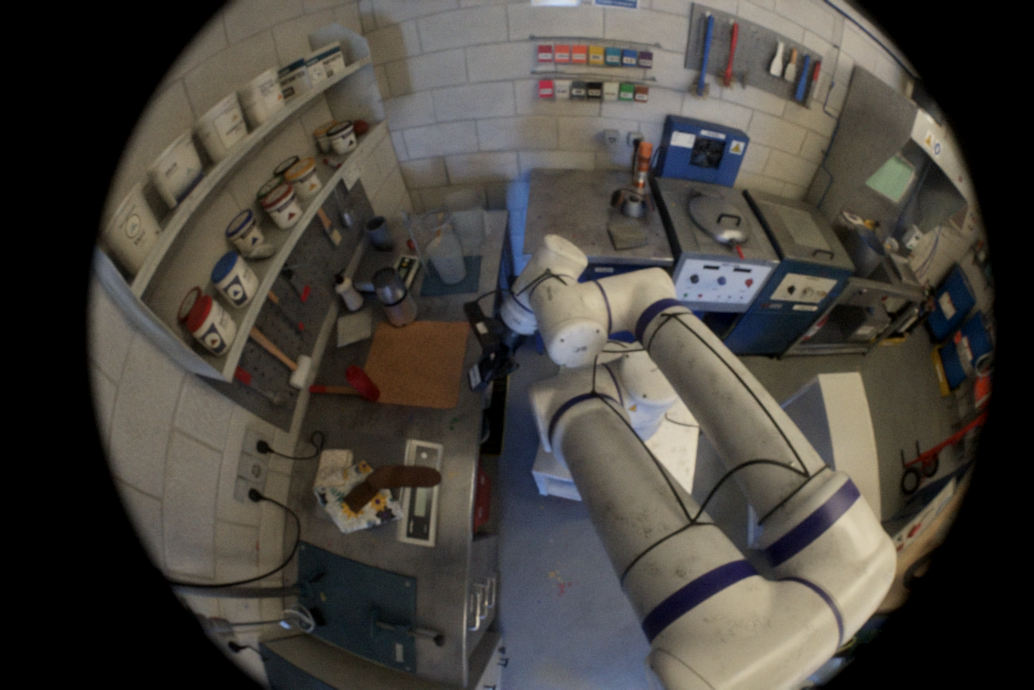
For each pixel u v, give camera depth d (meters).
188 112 0.280
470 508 0.782
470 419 0.920
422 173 1.649
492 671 0.796
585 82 1.169
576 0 0.848
